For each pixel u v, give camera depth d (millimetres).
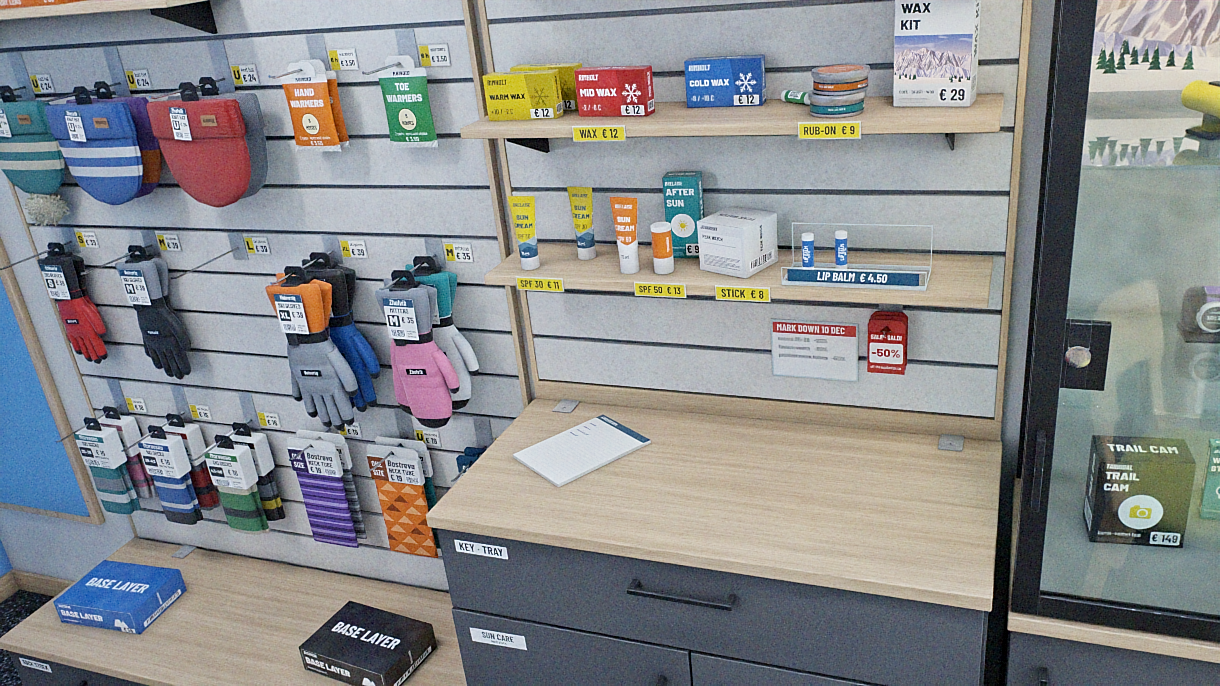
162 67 2047
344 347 2084
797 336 1787
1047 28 1461
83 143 2055
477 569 1721
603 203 1818
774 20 1575
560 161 1813
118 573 2499
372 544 2432
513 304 1983
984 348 1678
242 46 1955
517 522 1649
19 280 2517
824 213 1678
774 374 1837
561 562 1643
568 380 2014
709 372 1889
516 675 1800
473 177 1893
